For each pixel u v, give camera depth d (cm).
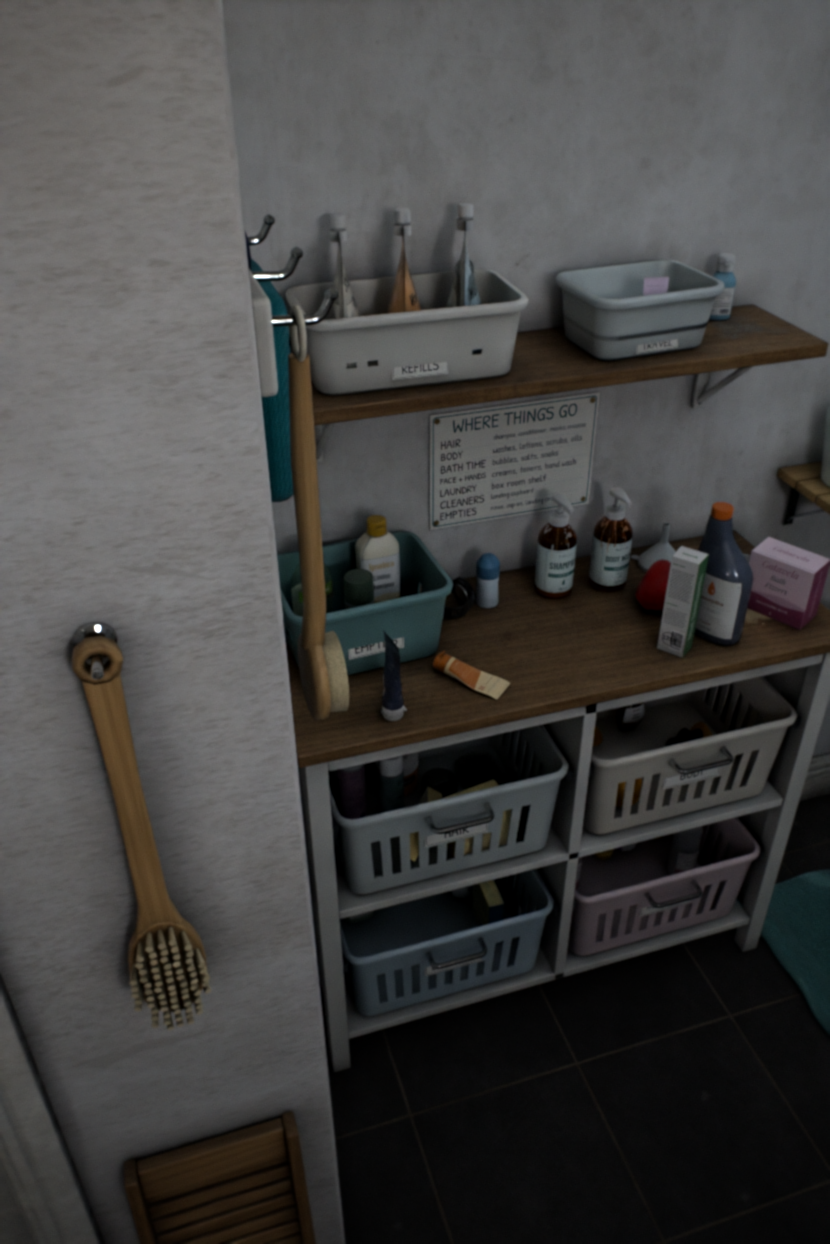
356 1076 190.8
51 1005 93.8
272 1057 108.6
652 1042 195.9
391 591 165.0
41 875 84.8
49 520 68.0
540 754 175.5
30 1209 108.8
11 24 52.6
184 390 65.9
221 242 61.6
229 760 84.1
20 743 77.0
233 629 77.2
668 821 183.2
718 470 186.2
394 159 139.0
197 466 69.0
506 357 140.5
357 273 146.1
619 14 137.5
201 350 64.8
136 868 83.6
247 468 70.2
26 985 91.4
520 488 174.7
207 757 83.3
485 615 171.7
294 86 130.4
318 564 85.9
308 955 101.1
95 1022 96.9
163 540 71.3
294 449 79.8
